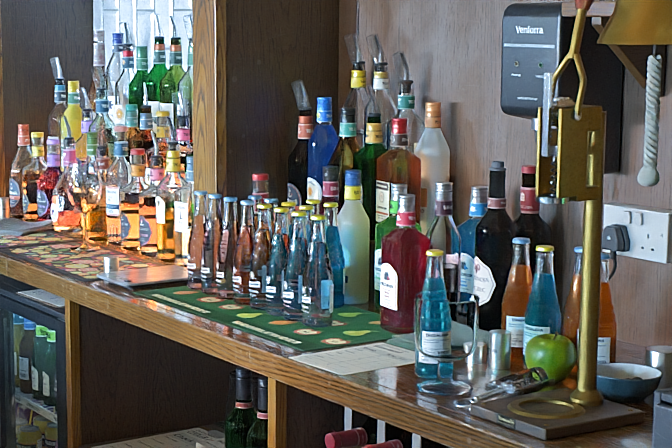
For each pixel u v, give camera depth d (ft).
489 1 9.913
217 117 11.045
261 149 11.253
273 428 9.162
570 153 7.250
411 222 9.364
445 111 10.394
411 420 7.889
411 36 10.645
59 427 11.953
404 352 8.960
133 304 10.527
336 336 9.393
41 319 12.081
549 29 8.766
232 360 9.420
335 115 11.489
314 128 11.425
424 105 10.586
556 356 8.116
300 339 9.323
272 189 11.342
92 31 14.955
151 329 10.323
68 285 11.427
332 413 9.318
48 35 14.762
